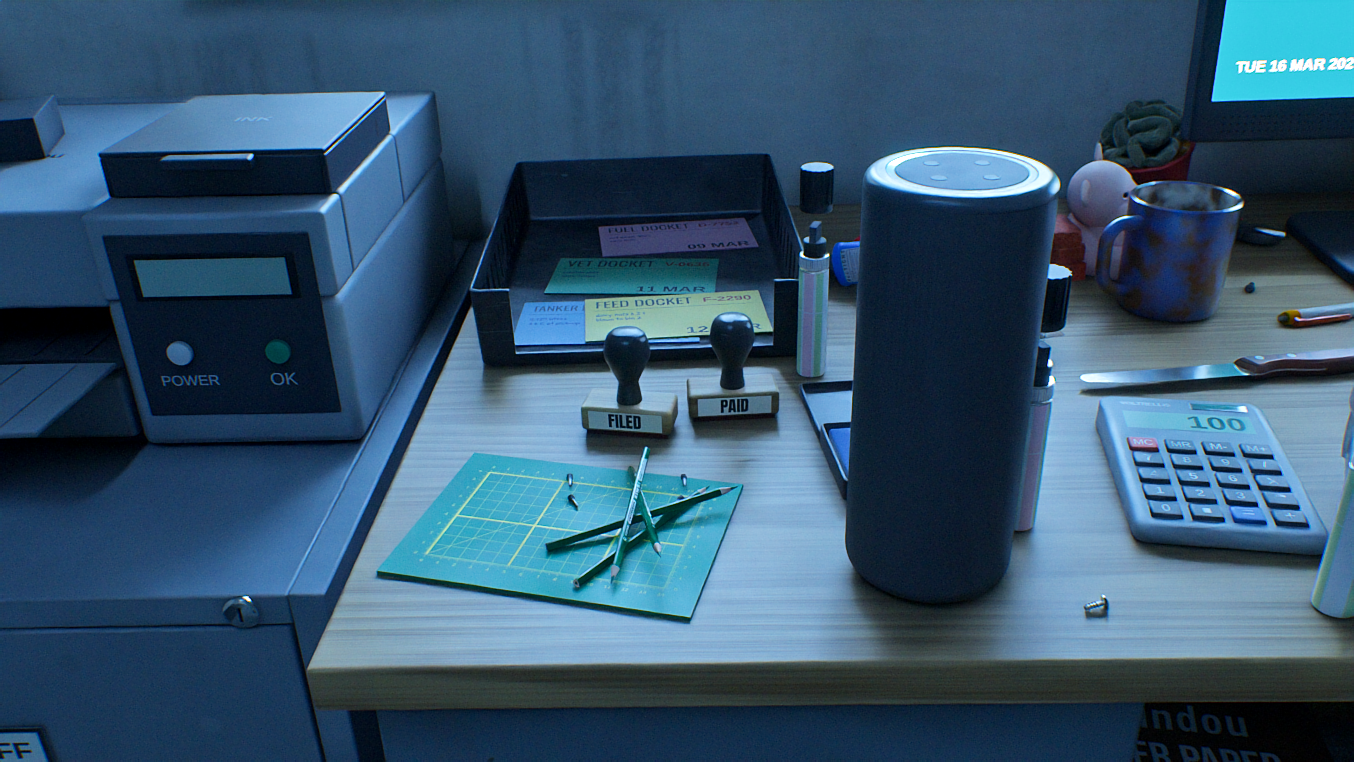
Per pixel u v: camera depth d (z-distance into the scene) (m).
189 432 0.805
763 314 0.911
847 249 0.957
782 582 0.606
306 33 1.130
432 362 0.935
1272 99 0.940
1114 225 0.864
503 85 1.151
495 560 0.627
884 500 0.561
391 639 0.573
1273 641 0.554
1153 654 0.548
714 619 0.580
